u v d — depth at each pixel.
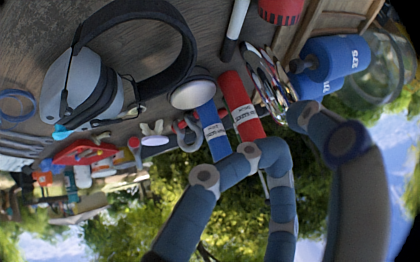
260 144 0.087
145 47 0.171
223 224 2.123
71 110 0.115
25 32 0.063
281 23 0.125
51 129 0.239
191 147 0.405
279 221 0.075
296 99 0.156
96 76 0.119
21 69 0.093
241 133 0.270
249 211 1.681
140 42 0.161
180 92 0.235
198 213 0.060
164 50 0.188
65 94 0.092
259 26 0.184
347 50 0.162
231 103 0.280
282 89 0.159
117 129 0.376
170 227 0.055
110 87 0.144
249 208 1.712
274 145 0.085
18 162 0.269
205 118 0.334
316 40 0.183
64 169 0.545
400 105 1.840
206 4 0.135
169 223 0.057
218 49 0.218
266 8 0.118
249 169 0.082
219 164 0.081
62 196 1.300
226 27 0.177
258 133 0.251
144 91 0.190
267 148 0.084
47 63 0.116
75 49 0.081
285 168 0.082
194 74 0.232
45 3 0.055
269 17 0.126
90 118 0.150
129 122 0.364
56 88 0.097
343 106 3.935
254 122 0.257
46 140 0.264
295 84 0.307
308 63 0.210
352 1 0.099
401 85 0.168
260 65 0.174
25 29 0.060
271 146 0.085
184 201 0.065
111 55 0.160
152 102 0.313
